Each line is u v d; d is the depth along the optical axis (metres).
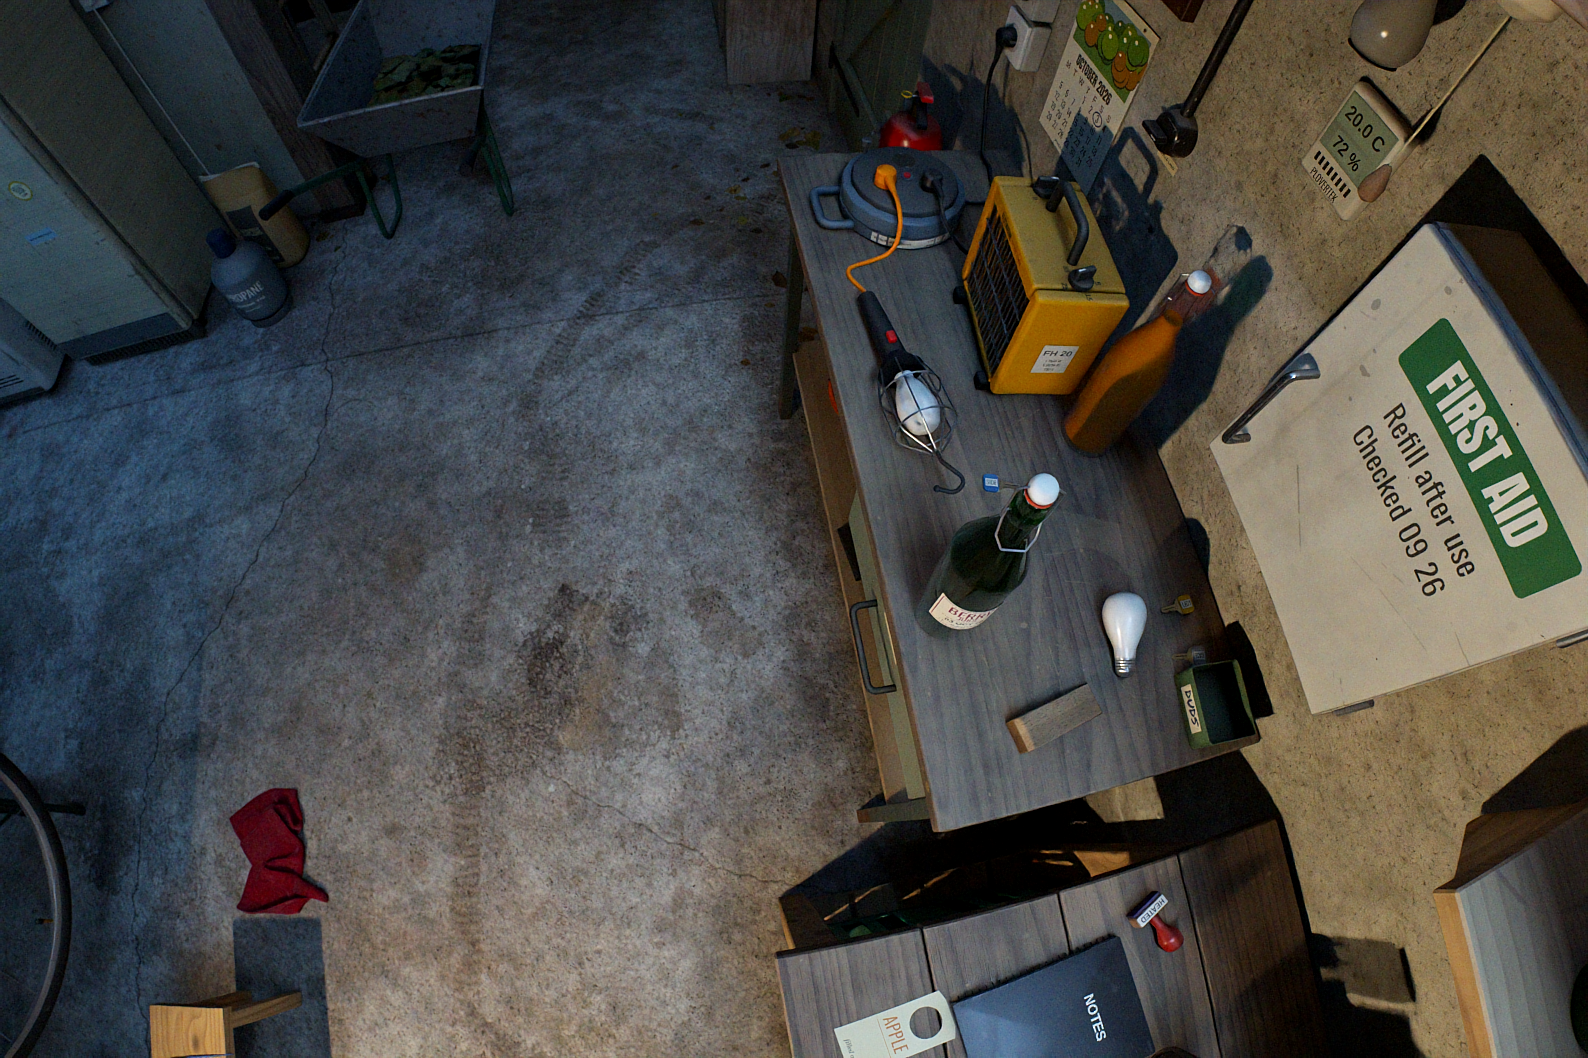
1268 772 0.790
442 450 1.871
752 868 1.482
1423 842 0.547
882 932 0.724
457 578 1.721
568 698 1.616
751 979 1.380
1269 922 0.706
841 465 1.564
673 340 2.055
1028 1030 0.650
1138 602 0.815
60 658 1.535
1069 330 0.835
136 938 1.268
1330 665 0.538
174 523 1.732
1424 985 0.527
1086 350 0.875
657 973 1.374
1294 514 0.568
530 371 1.990
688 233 2.245
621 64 2.681
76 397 1.900
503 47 2.745
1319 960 0.684
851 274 1.077
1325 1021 0.663
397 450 1.865
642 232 2.240
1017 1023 0.653
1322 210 0.597
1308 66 0.560
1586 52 0.306
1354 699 0.510
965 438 0.962
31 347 1.753
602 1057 1.289
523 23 2.841
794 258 1.392
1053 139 1.078
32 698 1.478
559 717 1.596
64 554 1.664
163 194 1.746
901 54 1.746
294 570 1.701
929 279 1.082
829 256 1.091
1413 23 0.345
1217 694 0.825
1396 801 0.585
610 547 1.778
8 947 1.196
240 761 1.483
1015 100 1.179
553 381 1.978
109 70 1.441
